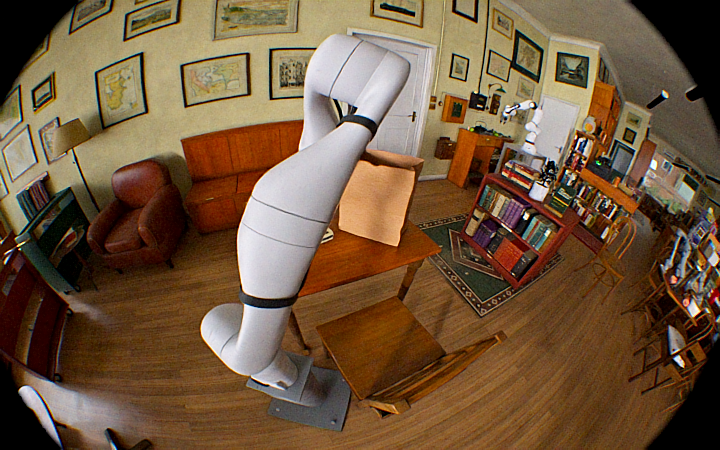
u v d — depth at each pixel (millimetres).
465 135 2684
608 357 879
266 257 210
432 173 3168
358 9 1294
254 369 245
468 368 1094
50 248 795
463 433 740
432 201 2691
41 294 589
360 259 847
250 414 812
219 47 1188
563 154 2822
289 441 715
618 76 1475
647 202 3807
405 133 2652
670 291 545
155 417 601
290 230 208
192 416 704
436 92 2258
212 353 1079
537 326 1289
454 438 722
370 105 200
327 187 211
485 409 847
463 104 2394
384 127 2485
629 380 578
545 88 2547
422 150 2819
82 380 509
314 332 1301
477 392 951
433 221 2333
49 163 806
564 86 2172
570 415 619
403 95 2264
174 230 1634
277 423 796
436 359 775
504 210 1595
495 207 1663
